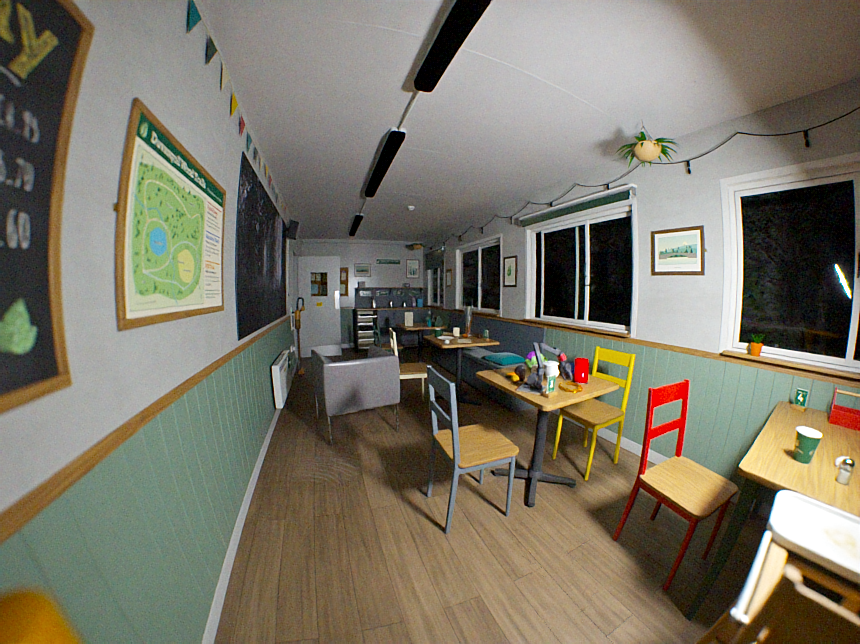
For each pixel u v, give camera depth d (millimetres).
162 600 478
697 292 1545
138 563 444
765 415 1071
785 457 561
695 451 1509
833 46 409
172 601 517
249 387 1881
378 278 6896
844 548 231
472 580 1092
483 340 3272
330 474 1936
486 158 2420
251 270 2008
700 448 1475
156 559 520
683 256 1616
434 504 1667
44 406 289
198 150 949
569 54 1046
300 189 3085
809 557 259
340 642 760
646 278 1950
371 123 1837
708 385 1464
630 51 914
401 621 881
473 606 950
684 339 1656
